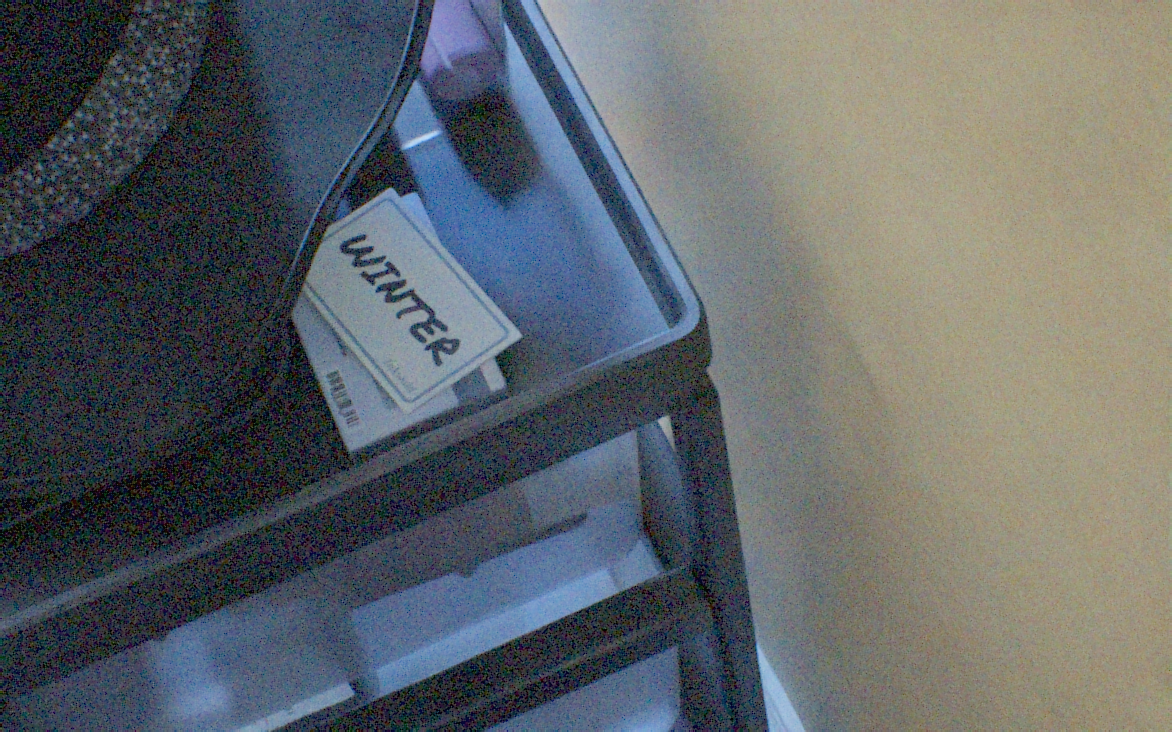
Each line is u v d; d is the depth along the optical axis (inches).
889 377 40.67
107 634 42.26
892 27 32.97
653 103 49.39
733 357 52.28
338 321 43.17
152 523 42.44
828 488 48.68
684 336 42.04
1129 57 25.89
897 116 34.38
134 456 40.68
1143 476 30.85
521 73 45.77
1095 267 29.42
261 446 42.89
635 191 43.38
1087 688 37.14
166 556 41.15
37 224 39.77
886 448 42.86
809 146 39.47
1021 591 38.41
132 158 39.88
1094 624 35.44
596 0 50.53
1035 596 37.77
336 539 42.75
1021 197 30.89
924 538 42.93
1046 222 30.39
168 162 40.30
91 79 38.82
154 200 40.28
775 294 46.09
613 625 49.24
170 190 40.26
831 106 37.32
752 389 51.77
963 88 31.27
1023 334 33.06
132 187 40.33
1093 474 32.69
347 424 42.39
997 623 40.60
